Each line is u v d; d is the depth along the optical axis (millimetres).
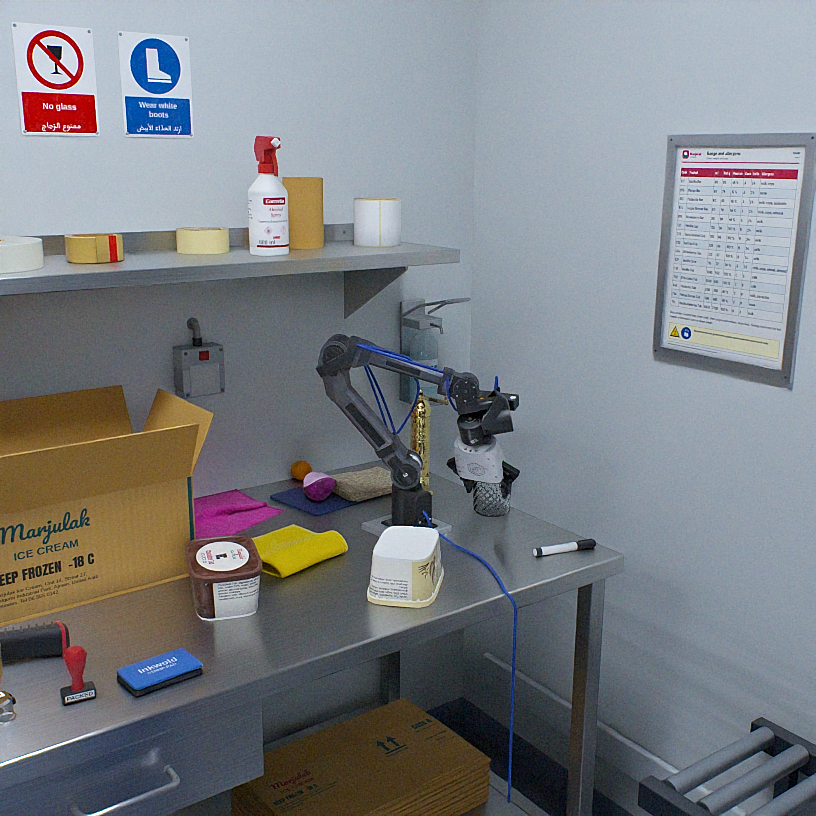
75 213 1971
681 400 2109
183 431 1723
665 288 2090
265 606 1727
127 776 1427
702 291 2019
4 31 1827
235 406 2276
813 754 1909
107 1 1923
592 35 2162
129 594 1771
